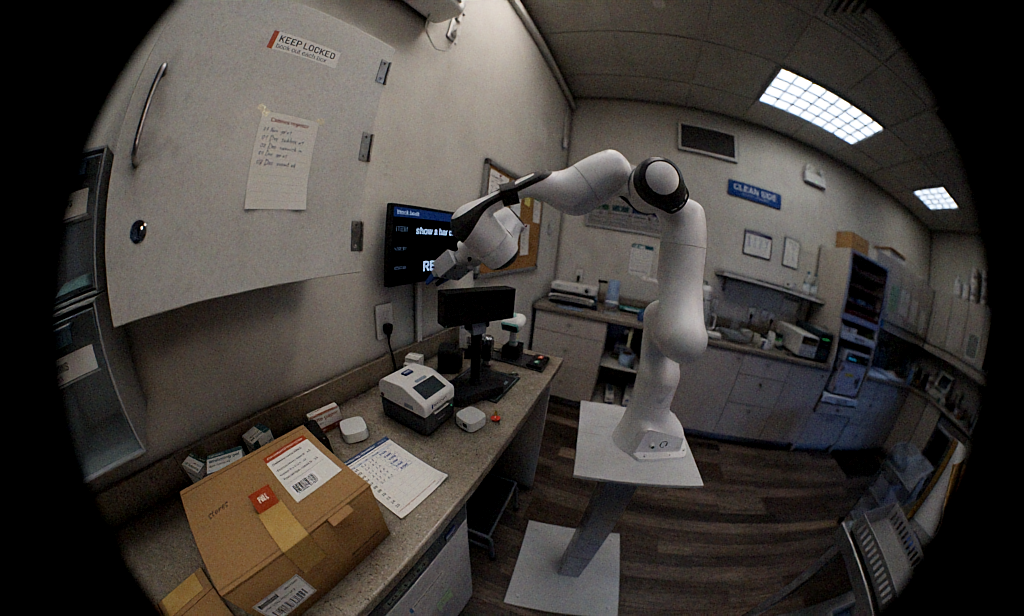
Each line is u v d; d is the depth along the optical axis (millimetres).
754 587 537
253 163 204
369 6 331
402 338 928
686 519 1147
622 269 2471
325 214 351
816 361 1395
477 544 949
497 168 1254
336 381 652
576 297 2365
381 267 774
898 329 893
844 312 1193
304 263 337
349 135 337
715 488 1348
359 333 737
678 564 857
